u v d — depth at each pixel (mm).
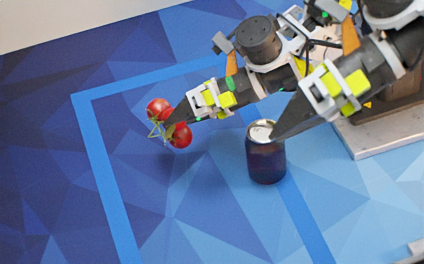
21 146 1632
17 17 1796
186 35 1810
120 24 1864
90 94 1713
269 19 1364
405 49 969
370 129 1532
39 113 1692
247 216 1447
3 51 1838
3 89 1758
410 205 1421
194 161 1551
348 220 1415
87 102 1697
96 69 1766
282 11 1830
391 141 1505
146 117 1647
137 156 1577
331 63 942
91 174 1558
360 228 1400
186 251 1410
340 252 1371
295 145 1550
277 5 1847
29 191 1546
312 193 1466
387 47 971
